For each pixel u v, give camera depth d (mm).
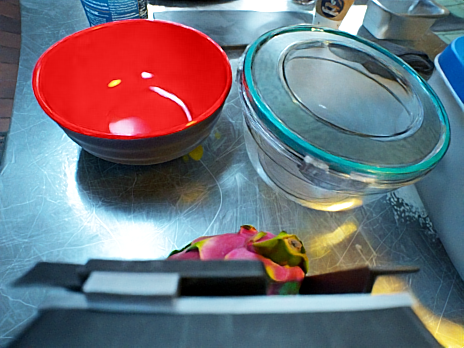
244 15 464
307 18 522
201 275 70
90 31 260
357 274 92
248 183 285
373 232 278
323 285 123
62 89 250
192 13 441
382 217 290
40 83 212
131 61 309
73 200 242
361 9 608
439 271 265
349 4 451
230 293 73
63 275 71
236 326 61
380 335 59
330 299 71
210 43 278
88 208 241
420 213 302
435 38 599
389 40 539
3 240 213
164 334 57
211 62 292
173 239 239
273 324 62
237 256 153
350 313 66
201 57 300
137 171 271
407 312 66
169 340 56
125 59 305
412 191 318
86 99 282
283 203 279
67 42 246
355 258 259
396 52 433
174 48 307
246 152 308
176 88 326
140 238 235
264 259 149
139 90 319
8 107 1389
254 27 446
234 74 383
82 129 190
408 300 71
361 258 260
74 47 255
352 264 255
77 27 389
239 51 416
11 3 1865
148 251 230
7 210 226
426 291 251
